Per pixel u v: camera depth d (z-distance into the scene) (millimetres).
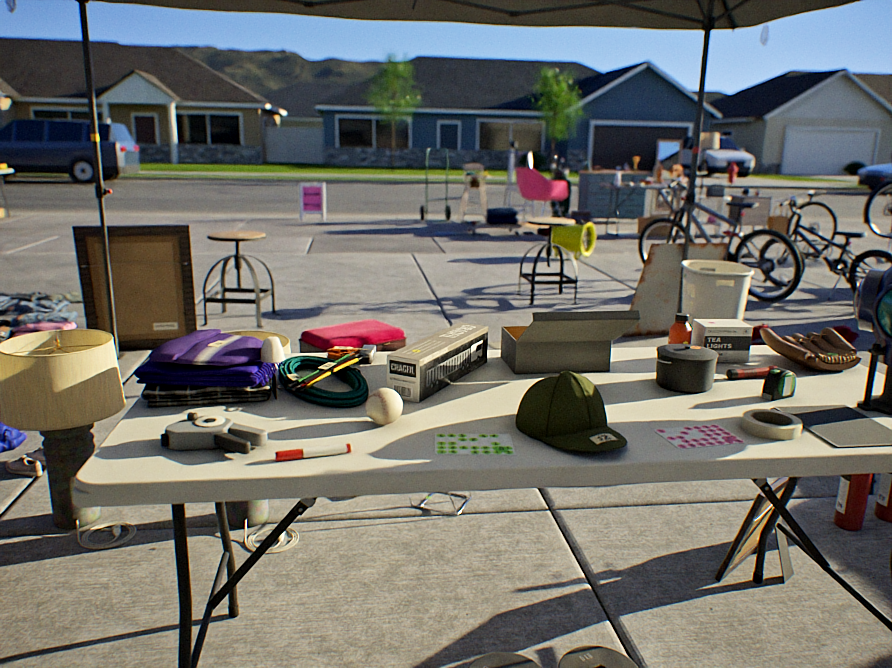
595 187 12471
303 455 1316
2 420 2326
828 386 1792
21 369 2247
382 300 6163
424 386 1628
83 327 5091
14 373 2256
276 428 1457
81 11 3920
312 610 2089
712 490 2875
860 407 1642
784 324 5631
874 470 1411
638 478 1345
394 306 5949
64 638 1950
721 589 2231
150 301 4494
